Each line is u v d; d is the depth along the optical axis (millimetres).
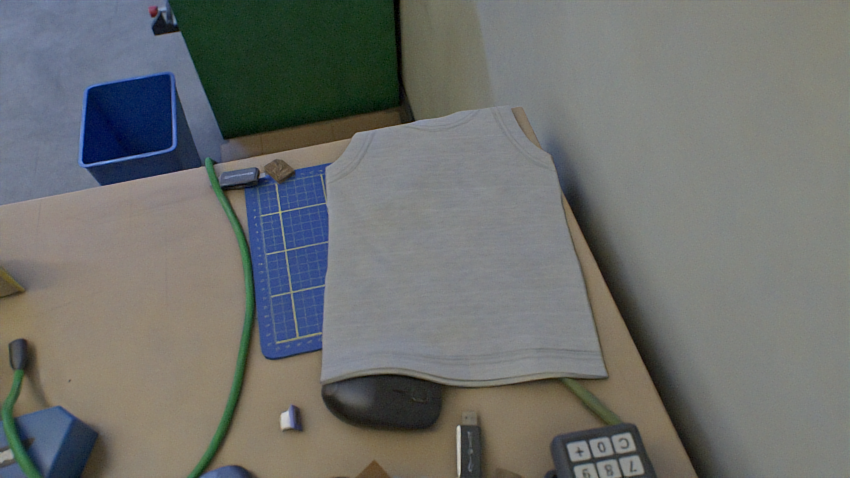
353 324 594
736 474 536
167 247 658
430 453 533
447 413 552
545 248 635
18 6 2382
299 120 1974
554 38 727
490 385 562
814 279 398
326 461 532
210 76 1765
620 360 575
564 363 562
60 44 2250
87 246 662
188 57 2191
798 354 427
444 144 718
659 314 613
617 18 574
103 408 563
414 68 1718
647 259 614
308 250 647
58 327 610
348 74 1872
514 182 684
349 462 531
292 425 539
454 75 1264
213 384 573
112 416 559
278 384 571
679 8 479
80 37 2269
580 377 560
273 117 1940
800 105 379
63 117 2043
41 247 663
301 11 1666
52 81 2141
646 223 601
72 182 1888
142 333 604
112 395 570
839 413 401
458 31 1159
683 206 531
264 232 662
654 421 543
